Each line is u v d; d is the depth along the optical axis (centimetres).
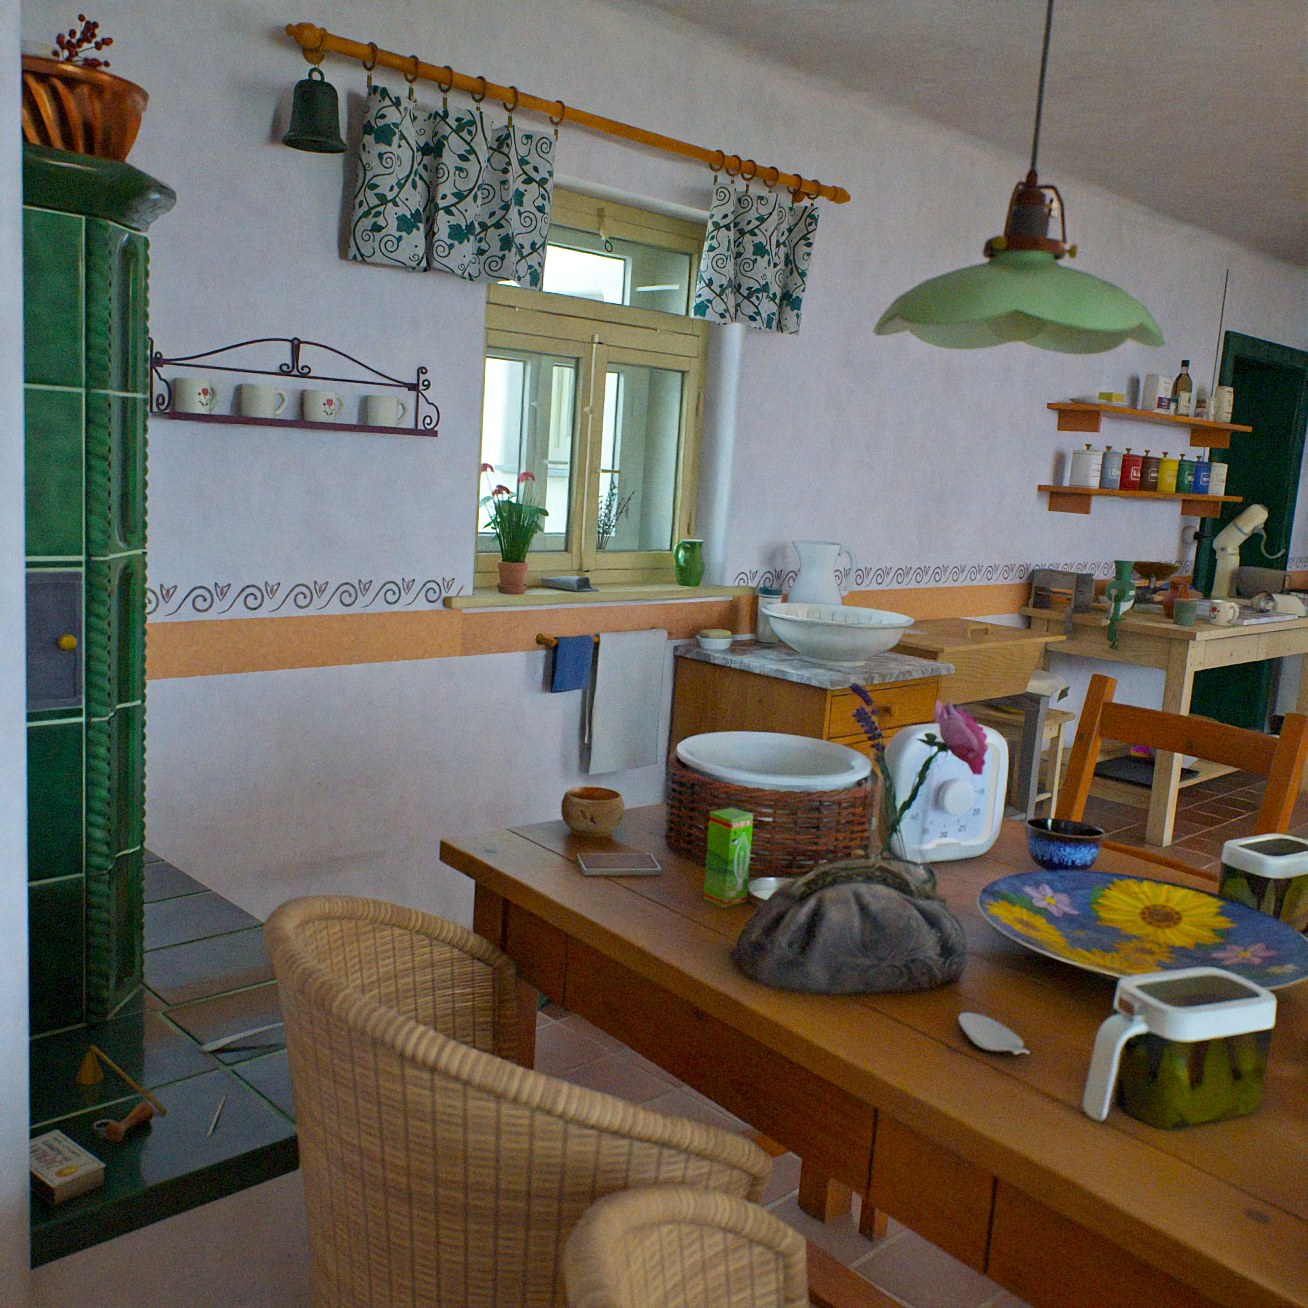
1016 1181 102.8
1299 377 660.3
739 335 369.6
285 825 289.8
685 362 370.6
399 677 305.0
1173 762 462.9
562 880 159.0
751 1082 133.3
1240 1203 97.2
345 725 296.7
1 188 117.1
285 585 280.6
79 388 171.8
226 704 275.3
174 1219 151.5
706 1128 113.9
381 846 308.9
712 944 141.5
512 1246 112.3
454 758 320.1
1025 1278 108.0
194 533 264.5
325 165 271.9
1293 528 686.2
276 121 263.0
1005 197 449.7
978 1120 107.0
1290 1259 90.6
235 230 260.6
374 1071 111.6
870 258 403.1
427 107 286.5
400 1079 110.3
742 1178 119.3
